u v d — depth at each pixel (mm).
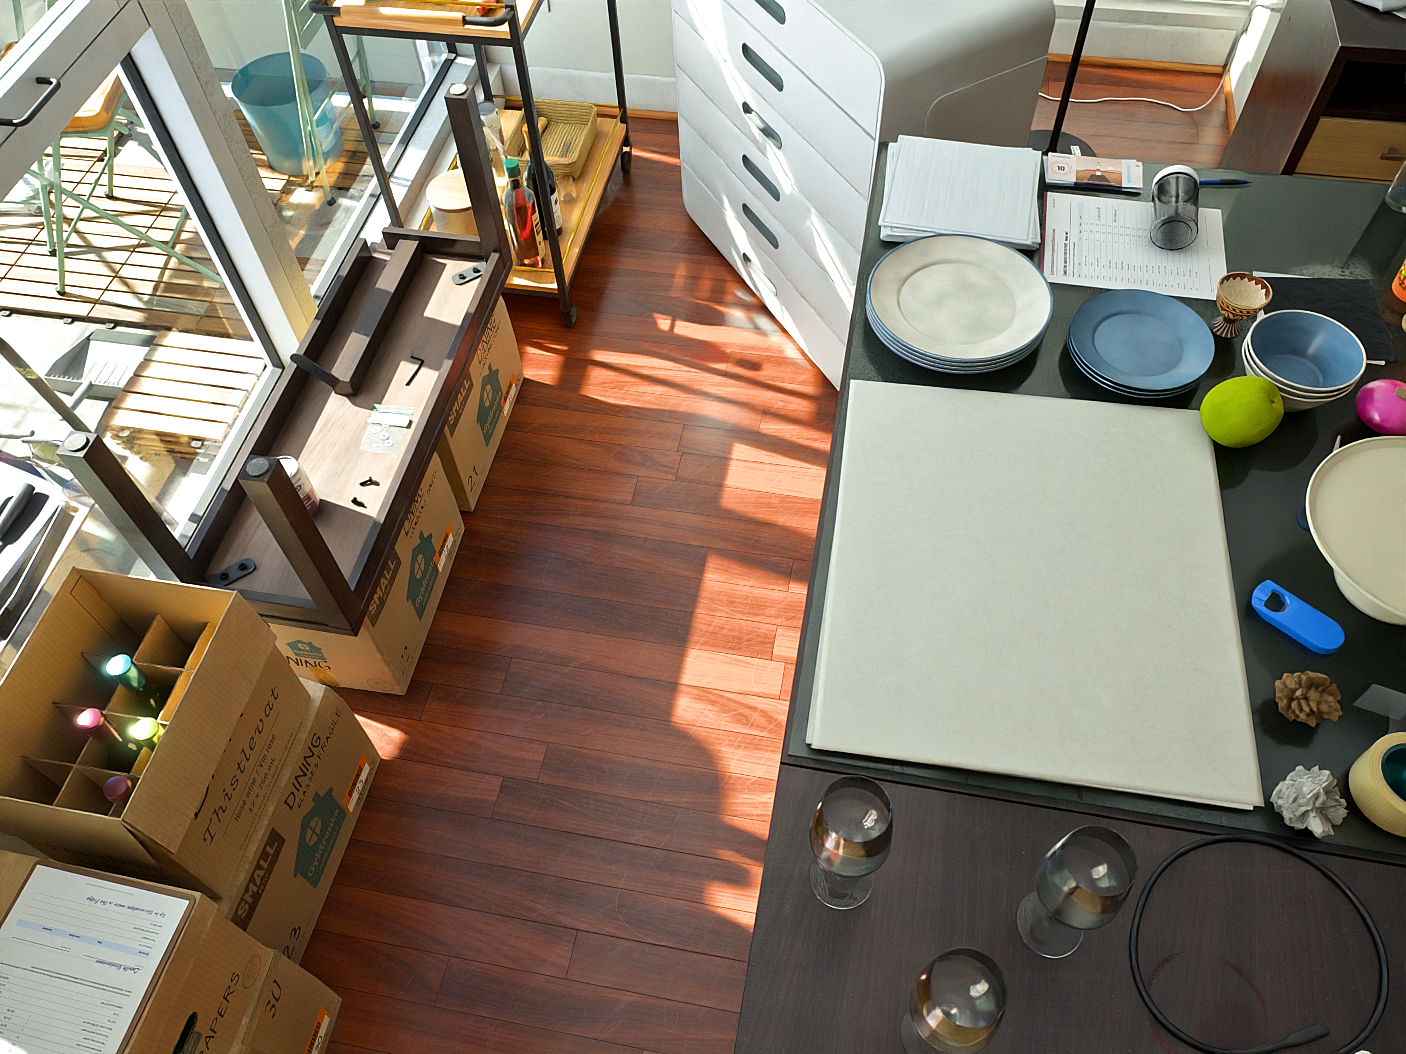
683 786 2067
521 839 2020
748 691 2176
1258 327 1522
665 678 2199
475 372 2346
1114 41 3291
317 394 2207
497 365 2473
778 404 2604
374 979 1888
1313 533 1283
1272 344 1547
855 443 1520
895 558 1409
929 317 1626
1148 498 1449
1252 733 1255
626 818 2036
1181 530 1418
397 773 2103
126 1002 1314
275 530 1654
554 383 2669
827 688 1307
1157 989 1119
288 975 1655
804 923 1169
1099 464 1483
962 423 1533
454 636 2272
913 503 1458
